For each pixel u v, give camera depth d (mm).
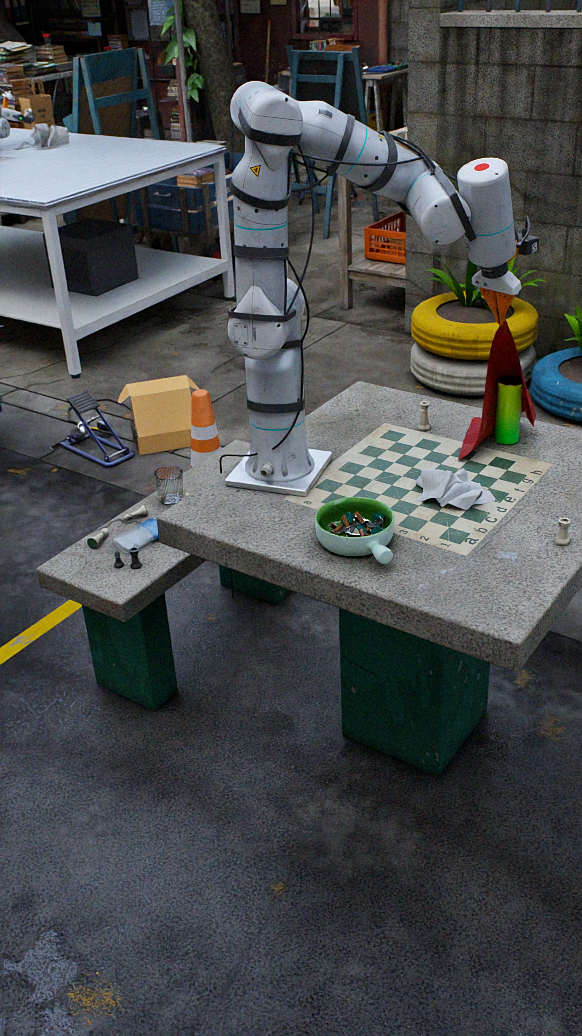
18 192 4419
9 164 4979
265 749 2512
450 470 2239
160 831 2298
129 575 2450
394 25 8430
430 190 1932
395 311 5277
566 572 1874
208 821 2317
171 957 2014
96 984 1970
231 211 5804
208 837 2276
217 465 2932
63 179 4616
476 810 2310
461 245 4592
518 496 2125
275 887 2150
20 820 2345
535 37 3996
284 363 2082
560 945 1998
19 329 5298
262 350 1983
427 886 2134
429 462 2276
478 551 1949
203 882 2169
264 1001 1923
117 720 2629
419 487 2178
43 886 2179
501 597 1814
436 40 4231
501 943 2008
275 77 9309
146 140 5383
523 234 2083
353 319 5200
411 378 4498
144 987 1960
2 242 5952
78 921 2098
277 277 1930
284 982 1955
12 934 2078
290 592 3098
